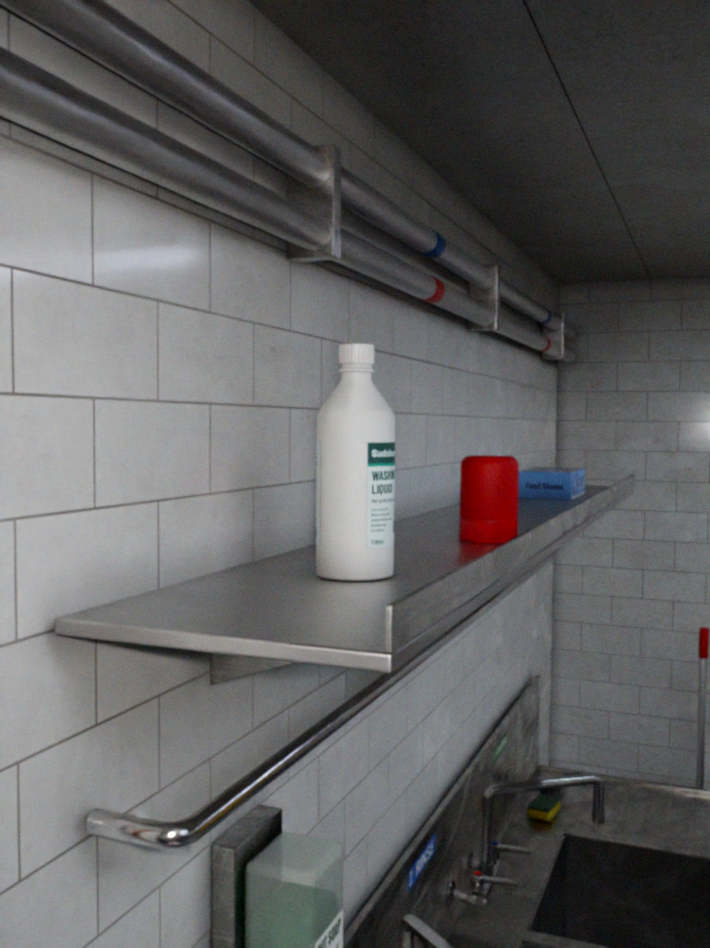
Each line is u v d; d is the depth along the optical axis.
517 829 2.419
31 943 0.758
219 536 1.025
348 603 0.824
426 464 1.747
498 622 2.374
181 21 0.925
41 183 0.742
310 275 1.231
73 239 0.781
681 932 2.291
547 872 2.187
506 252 2.335
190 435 0.963
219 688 1.035
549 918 2.175
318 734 1.026
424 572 1.003
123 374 0.852
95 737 0.829
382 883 1.535
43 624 0.760
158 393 0.906
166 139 0.804
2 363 0.708
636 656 3.073
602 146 1.583
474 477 1.254
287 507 1.186
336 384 1.326
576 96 1.345
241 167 1.048
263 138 0.977
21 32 0.717
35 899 0.761
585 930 2.380
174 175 0.826
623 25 1.106
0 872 0.722
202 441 0.986
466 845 2.020
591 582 3.117
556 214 2.092
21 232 0.723
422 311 1.695
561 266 2.767
